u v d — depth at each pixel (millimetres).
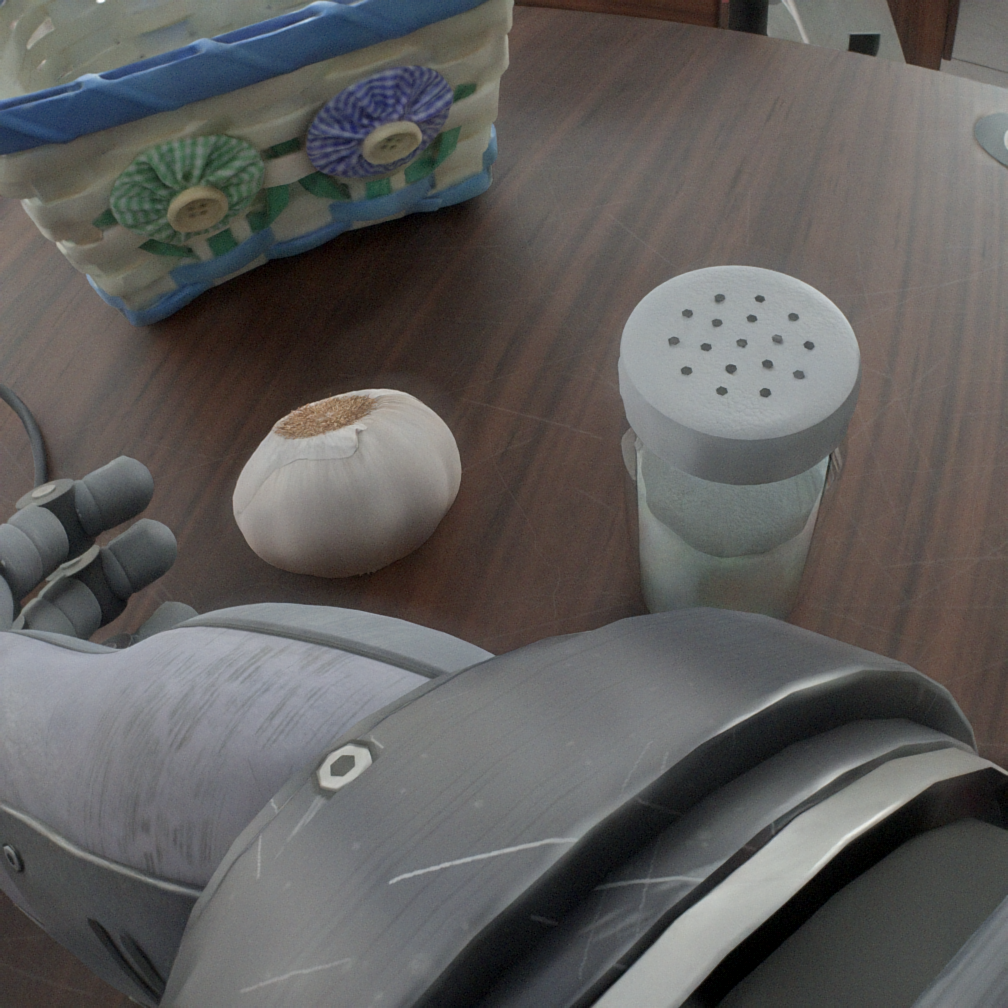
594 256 309
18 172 227
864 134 333
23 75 293
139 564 171
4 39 284
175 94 218
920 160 320
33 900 81
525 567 246
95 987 195
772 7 1131
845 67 362
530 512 255
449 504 236
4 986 196
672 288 173
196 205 252
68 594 159
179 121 232
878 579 229
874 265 291
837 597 228
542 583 243
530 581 244
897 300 281
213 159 248
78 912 74
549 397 277
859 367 157
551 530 251
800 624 226
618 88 368
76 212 247
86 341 325
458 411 279
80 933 77
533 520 254
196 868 63
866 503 242
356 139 260
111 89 209
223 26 339
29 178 230
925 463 246
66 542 153
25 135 215
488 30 255
